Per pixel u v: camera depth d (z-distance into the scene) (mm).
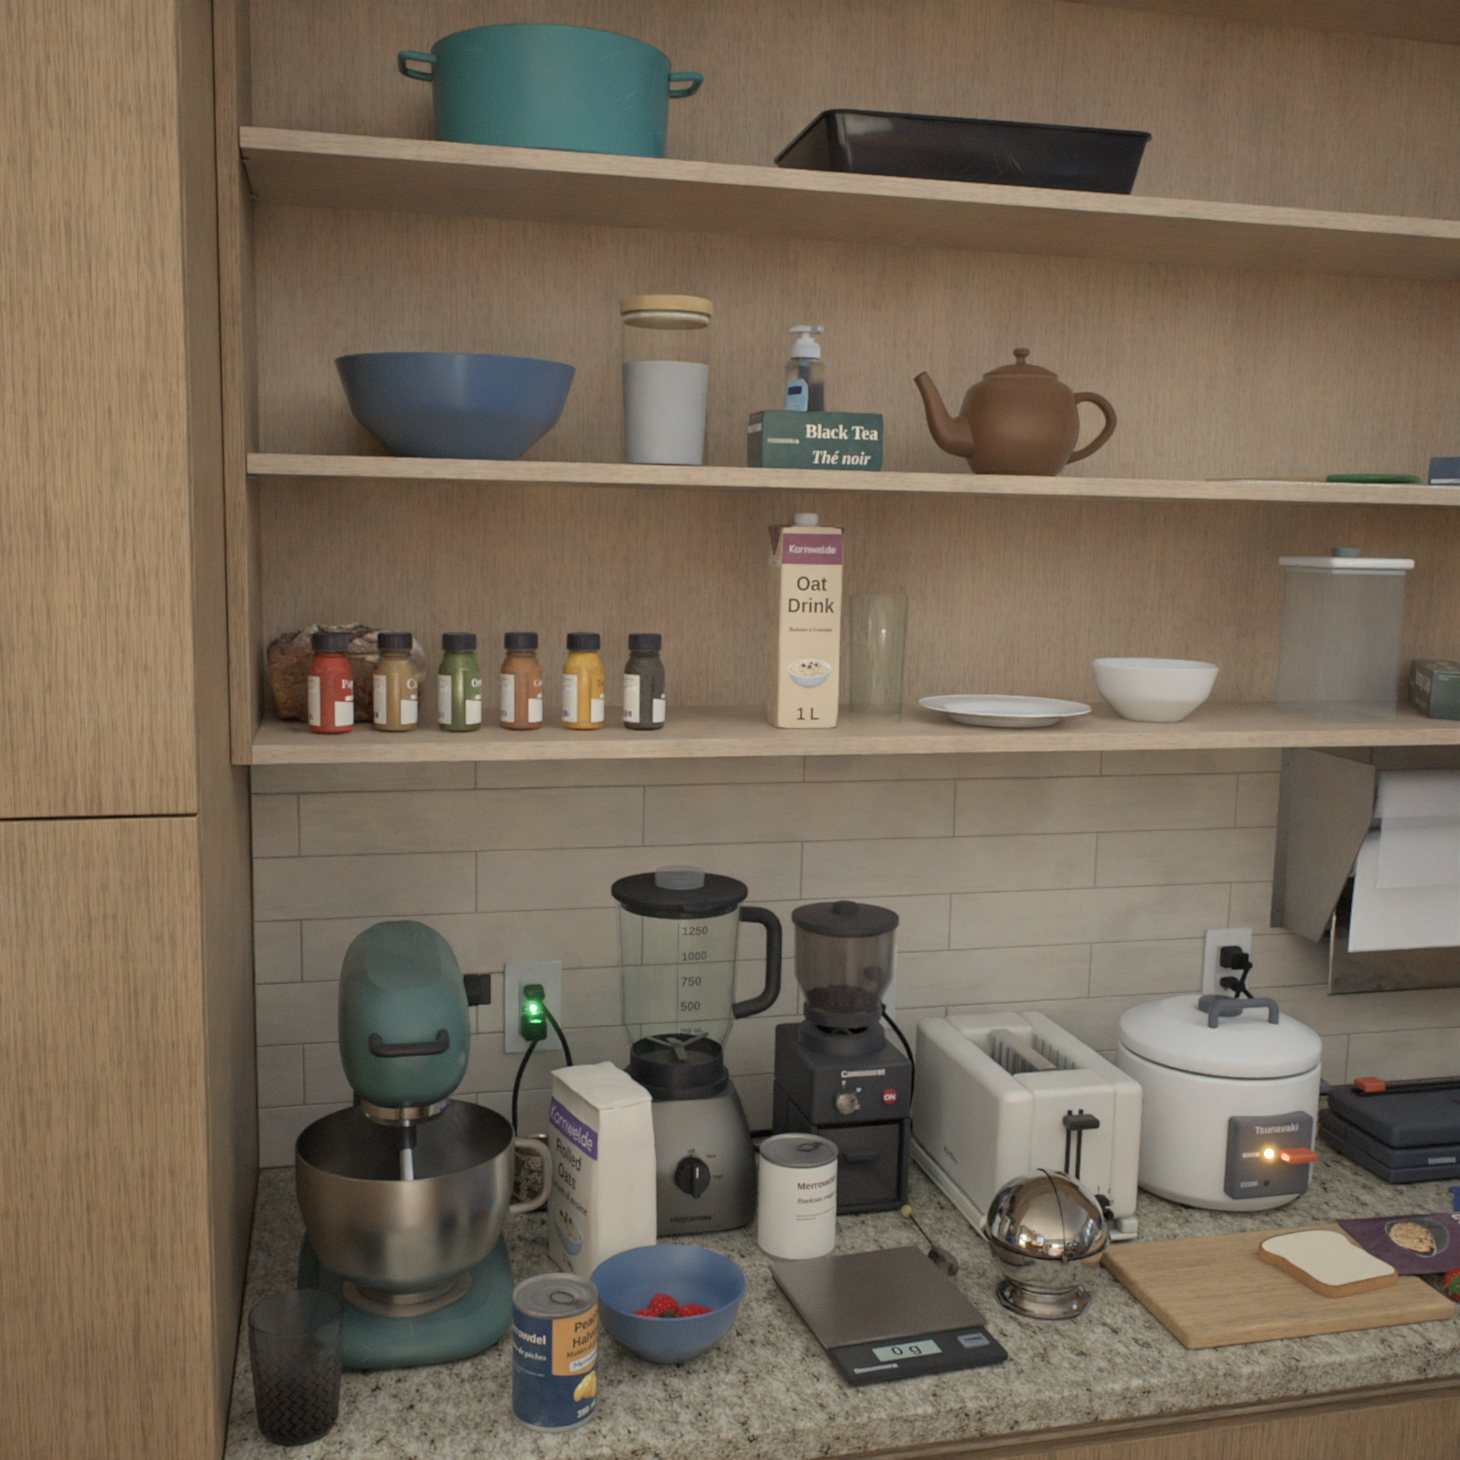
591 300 1819
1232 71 1971
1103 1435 1483
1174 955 2143
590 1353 1362
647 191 1614
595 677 1665
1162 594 2051
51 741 1156
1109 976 2123
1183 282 1995
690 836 1951
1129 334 1988
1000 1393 1428
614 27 1782
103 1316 1225
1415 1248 1673
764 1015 2009
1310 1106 1818
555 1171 1632
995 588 1993
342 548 1791
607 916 1939
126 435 1138
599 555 1864
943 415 1774
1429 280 2075
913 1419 1398
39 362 1118
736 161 1837
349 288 1753
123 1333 1231
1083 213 1680
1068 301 1961
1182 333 2005
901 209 1679
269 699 1796
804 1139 1728
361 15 1716
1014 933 2079
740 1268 1515
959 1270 1662
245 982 1701
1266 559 2080
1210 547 2058
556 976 1928
